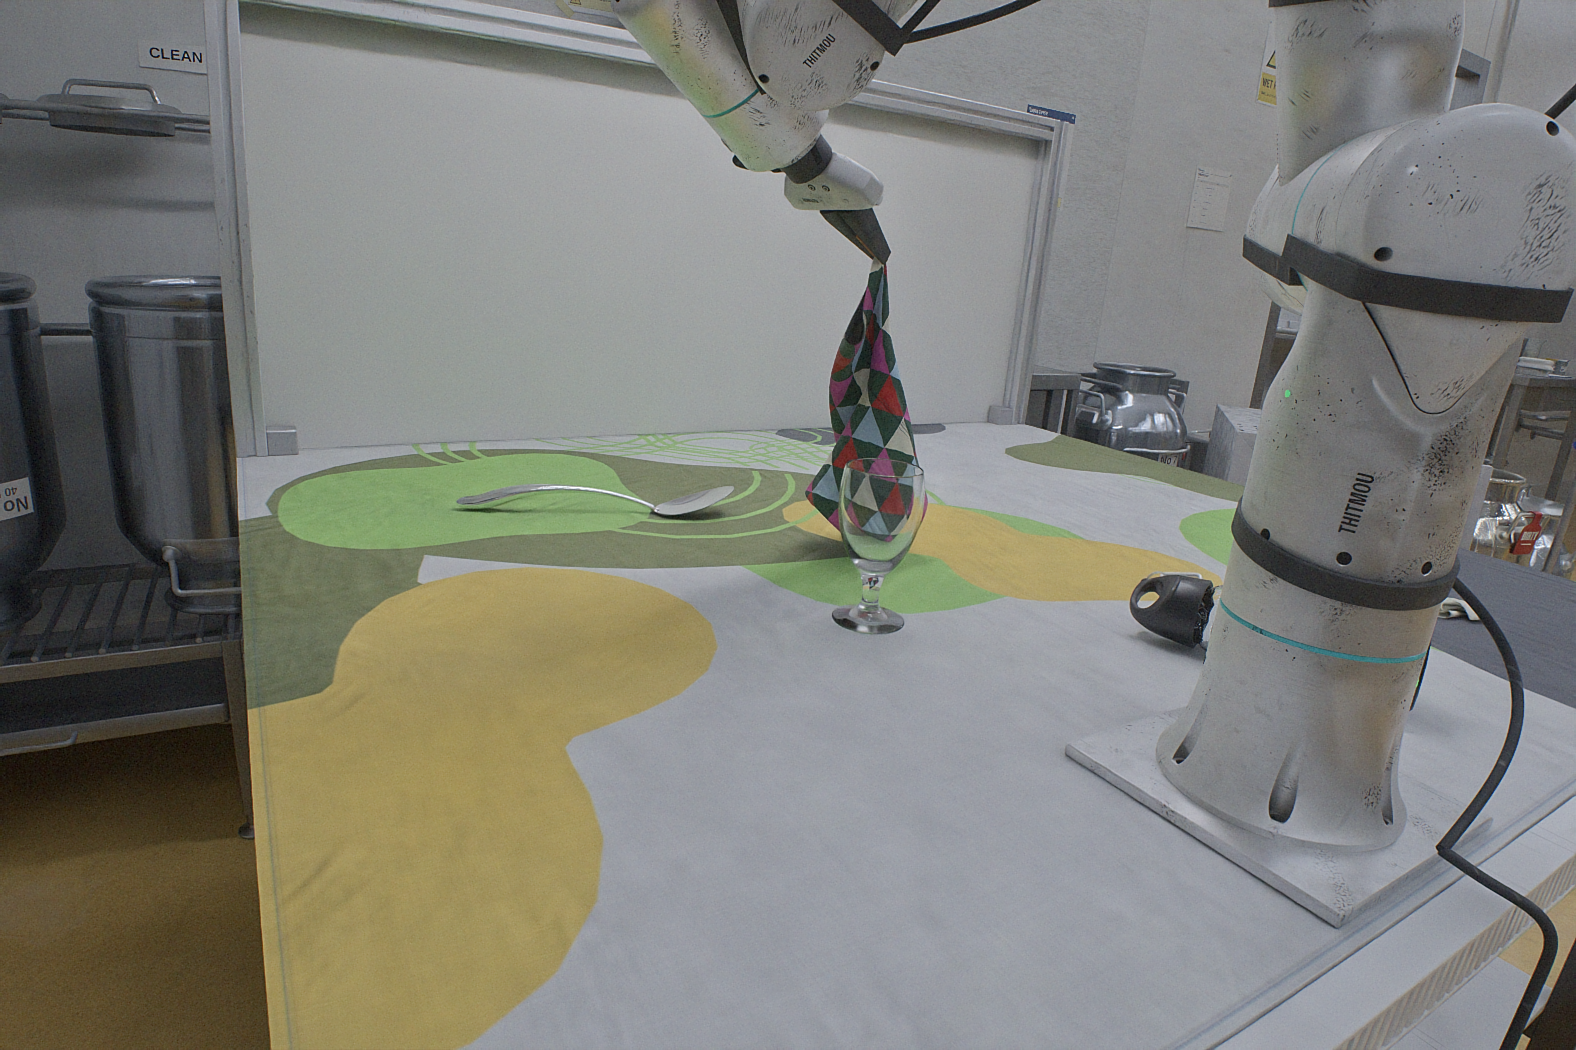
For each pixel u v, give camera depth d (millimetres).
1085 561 1082
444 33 1245
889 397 976
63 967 1328
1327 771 535
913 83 2494
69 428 1776
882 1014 406
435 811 522
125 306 1406
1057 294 2984
